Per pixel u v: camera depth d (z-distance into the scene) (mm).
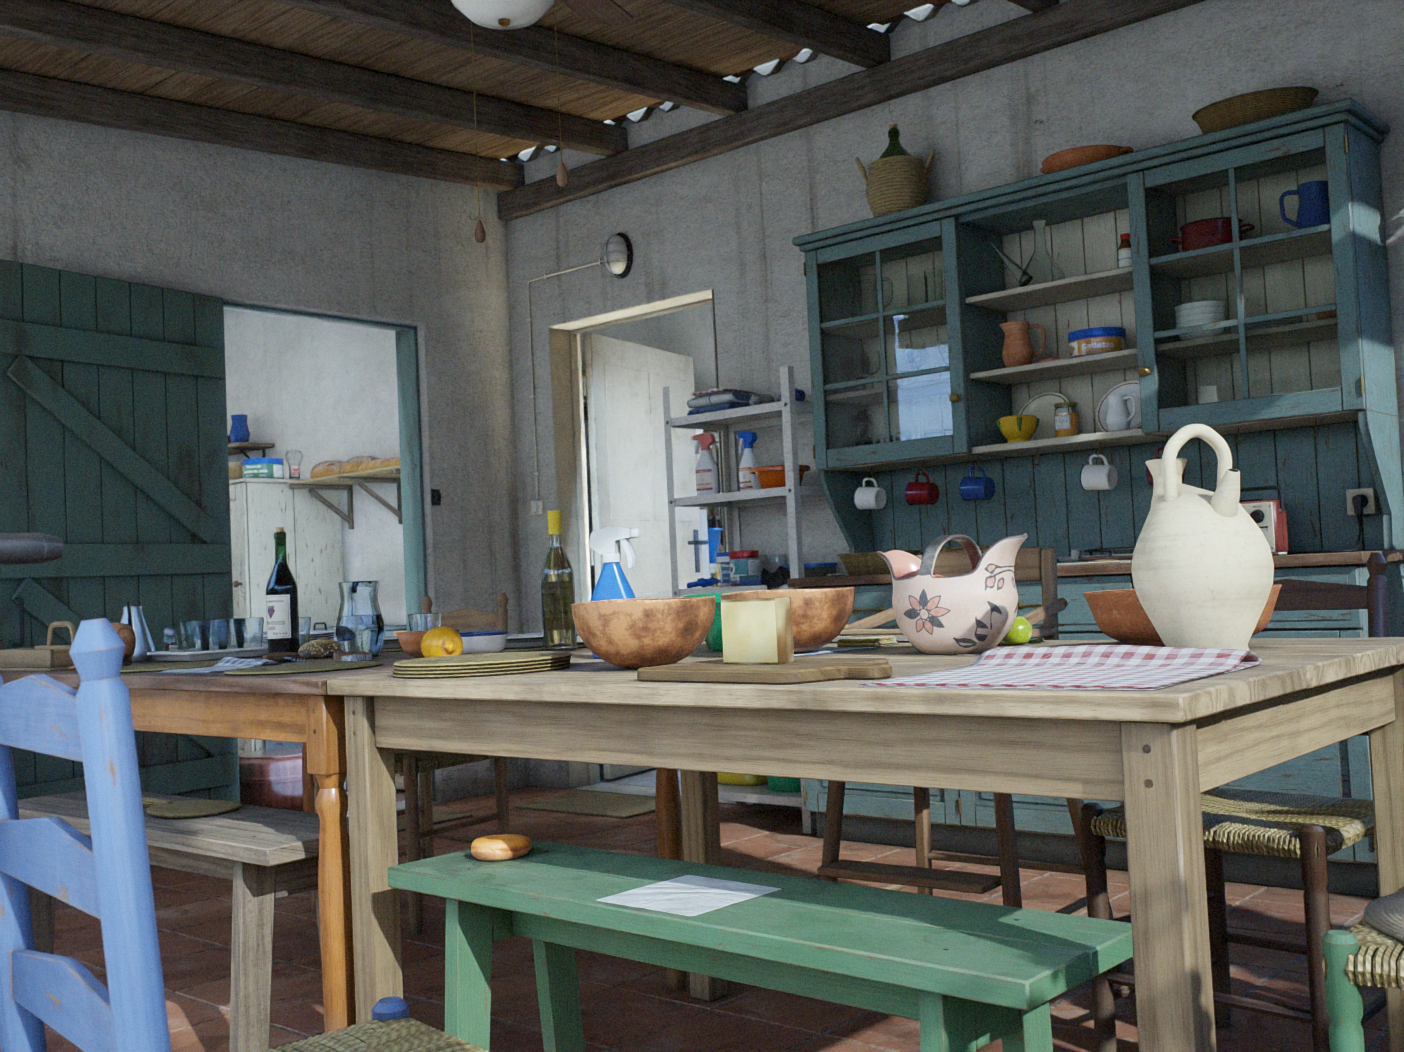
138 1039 924
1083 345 4221
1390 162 3888
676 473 6946
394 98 4966
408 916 3826
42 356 4595
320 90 4734
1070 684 1501
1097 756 1474
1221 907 2605
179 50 4353
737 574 5093
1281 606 2550
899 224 4574
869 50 4883
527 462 6298
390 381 6986
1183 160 3965
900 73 4892
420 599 5976
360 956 2328
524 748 2082
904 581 2217
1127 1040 2571
